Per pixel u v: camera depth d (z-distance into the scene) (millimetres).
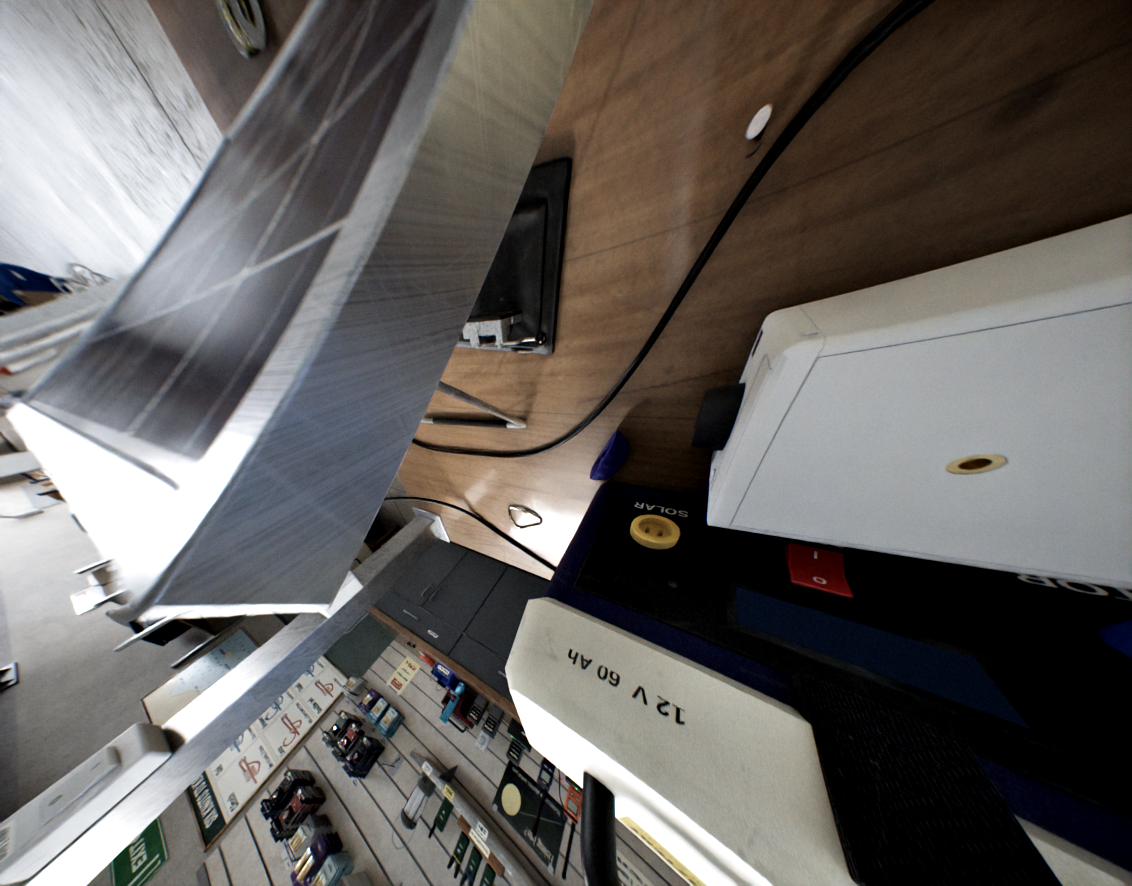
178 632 2493
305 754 1807
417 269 51
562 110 183
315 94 125
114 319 222
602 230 200
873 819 115
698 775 128
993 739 133
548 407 303
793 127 149
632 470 298
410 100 53
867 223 157
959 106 139
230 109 300
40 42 1439
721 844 122
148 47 1173
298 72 173
